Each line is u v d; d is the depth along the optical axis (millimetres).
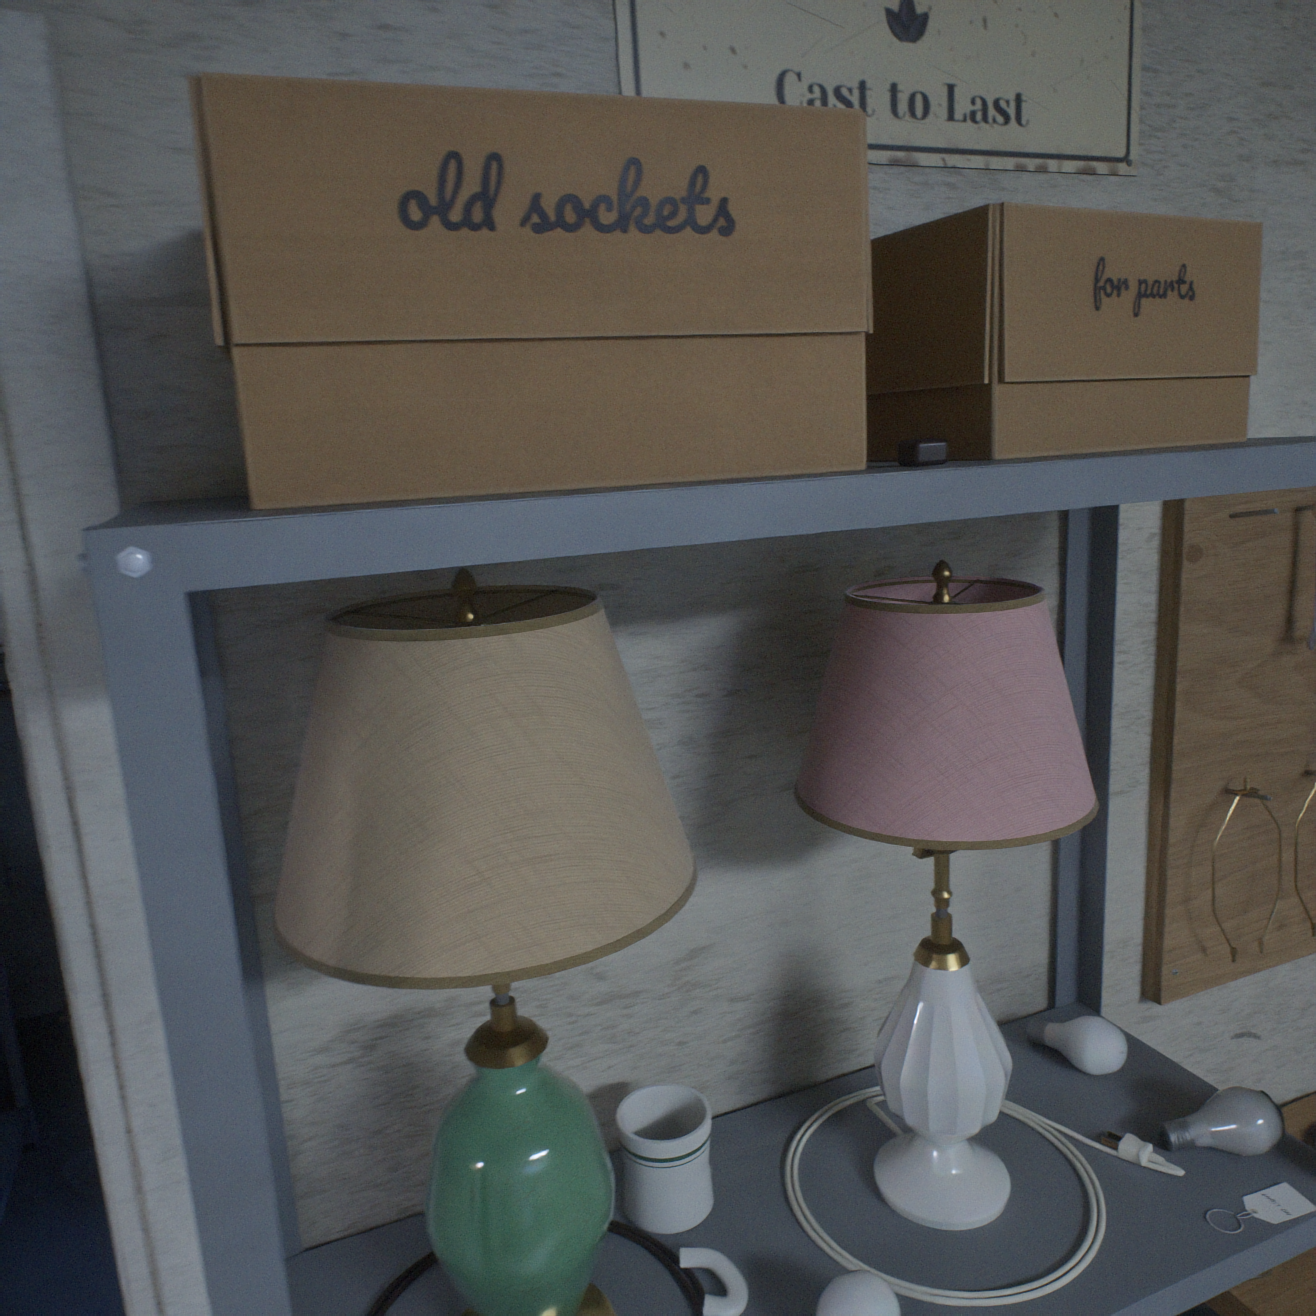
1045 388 695
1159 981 1236
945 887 864
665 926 987
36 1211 2613
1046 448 704
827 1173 946
